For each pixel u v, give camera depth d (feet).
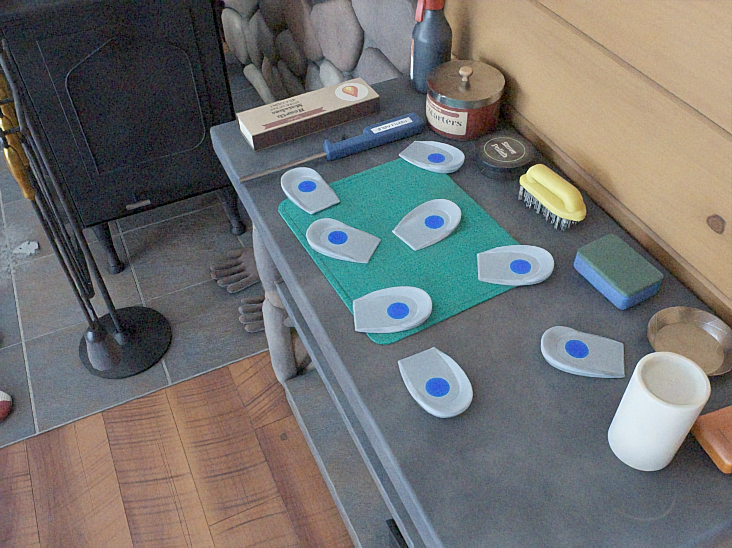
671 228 2.944
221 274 6.222
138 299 6.143
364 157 3.619
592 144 3.243
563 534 2.218
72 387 5.505
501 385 2.617
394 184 3.448
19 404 5.405
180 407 5.374
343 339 2.786
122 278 6.326
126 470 5.013
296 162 3.523
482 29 3.784
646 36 2.727
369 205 3.342
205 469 5.005
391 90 4.062
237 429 5.228
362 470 4.720
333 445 4.857
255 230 4.276
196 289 6.212
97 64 5.068
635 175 3.043
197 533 4.678
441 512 2.277
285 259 3.112
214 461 5.048
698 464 2.376
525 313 2.860
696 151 2.684
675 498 2.293
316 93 3.862
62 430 5.254
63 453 5.119
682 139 2.729
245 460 5.048
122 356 5.108
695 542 2.197
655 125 2.837
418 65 3.913
